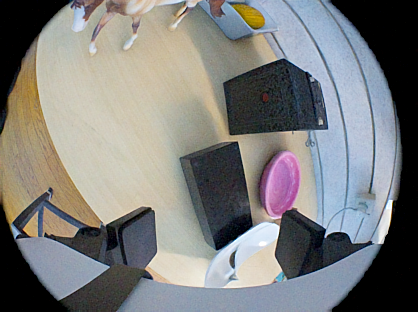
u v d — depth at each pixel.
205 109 0.224
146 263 0.072
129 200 0.181
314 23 0.167
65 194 0.702
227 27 0.216
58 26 0.089
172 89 0.200
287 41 0.262
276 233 0.269
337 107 0.259
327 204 0.419
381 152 0.172
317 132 0.348
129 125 0.178
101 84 0.157
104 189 0.166
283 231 0.077
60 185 0.686
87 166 0.156
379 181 0.194
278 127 0.167
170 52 0.195
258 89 0.180
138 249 0.066
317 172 0.409
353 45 0.116
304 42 0.229
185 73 0.207
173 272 0.208
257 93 0.183
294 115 0.146
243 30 0.201
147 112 0.187
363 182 0.258
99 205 0.162
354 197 0.302
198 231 0.226
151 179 0.193
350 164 0.289
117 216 0.173
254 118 0.195
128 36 0.163
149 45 0.180
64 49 0.116
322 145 0.353
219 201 0.195
